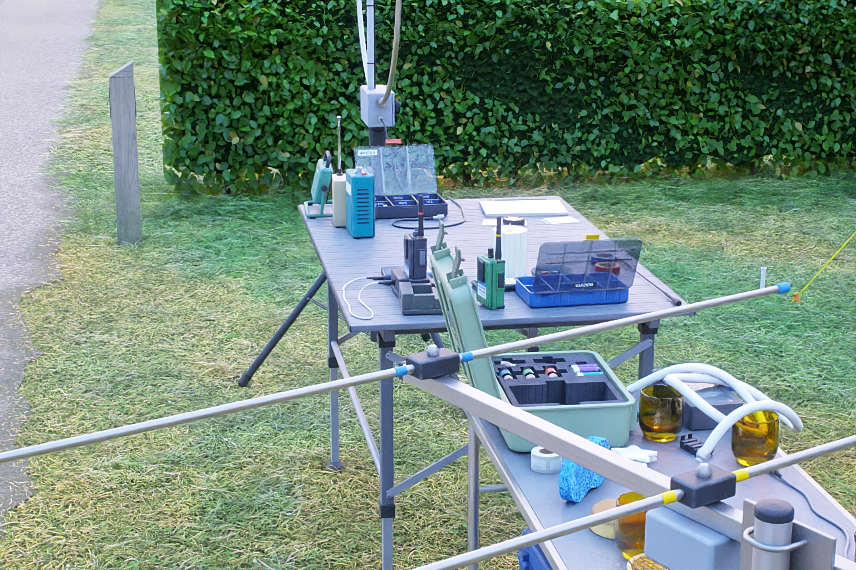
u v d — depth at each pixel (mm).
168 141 7218
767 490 2521
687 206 7278
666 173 7606
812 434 4425
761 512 1018
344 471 4167
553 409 2643
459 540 3728
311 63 7142
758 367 4943
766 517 1015
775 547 1012
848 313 5557
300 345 5241
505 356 2924
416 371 1368
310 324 5471
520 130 7452
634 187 7589
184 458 4226
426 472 3144
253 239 6673
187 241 6661
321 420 4522
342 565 3614
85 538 3747
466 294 2576
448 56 7309
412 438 4405
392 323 3009
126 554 3653
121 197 6510
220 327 5443
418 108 7312
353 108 7262
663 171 7990
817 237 6692
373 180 3642
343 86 7271
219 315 5578
